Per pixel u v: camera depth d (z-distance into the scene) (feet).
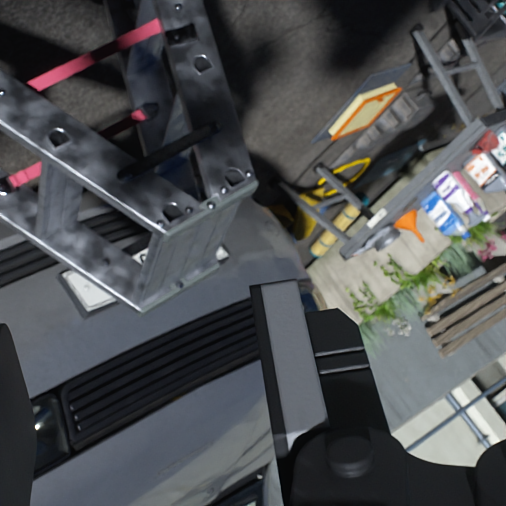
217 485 11.595
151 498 10.000
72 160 6.712
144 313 7.841
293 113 15.058
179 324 9.652
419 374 35.181
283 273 11.080
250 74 12.893
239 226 10.842
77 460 8.744
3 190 7.929
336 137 16.525
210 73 7.126
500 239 37.956
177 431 9.534
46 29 9.237
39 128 6.750
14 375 0.540
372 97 16.072
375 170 20.625
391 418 33.481
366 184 21.405
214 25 11.174
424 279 22.923
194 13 7.275
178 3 7.268
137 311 7.843
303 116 15.437
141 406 9.225
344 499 0.395
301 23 12.538
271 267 10.917
